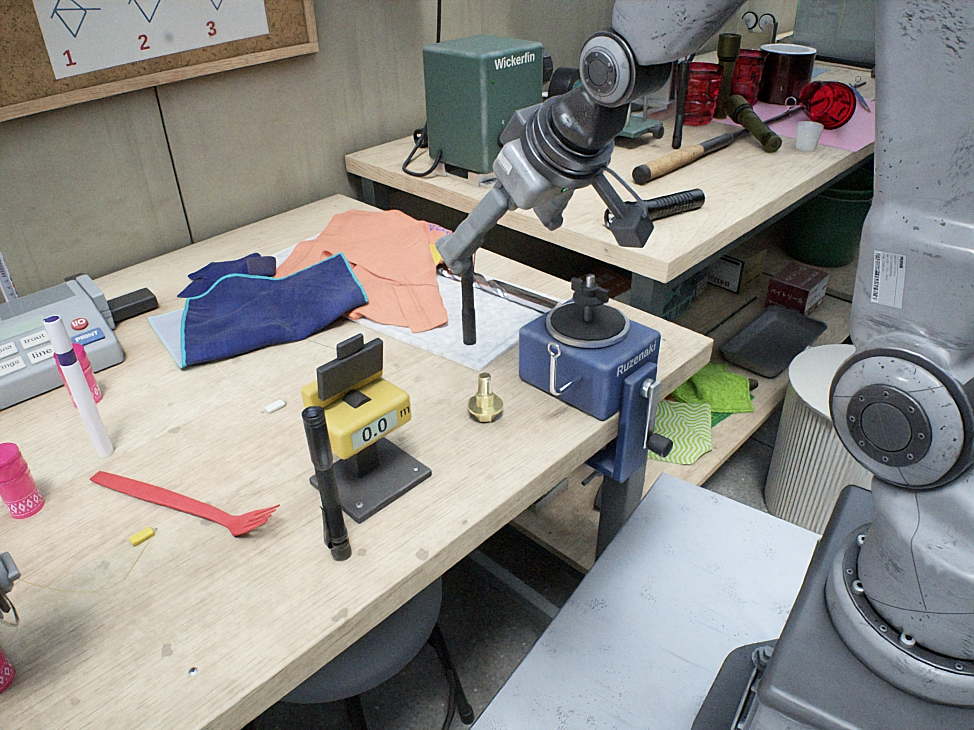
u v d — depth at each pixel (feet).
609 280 5.464
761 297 6.479
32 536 1.845
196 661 1.532
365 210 3.701
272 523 1.878
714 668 2.056
